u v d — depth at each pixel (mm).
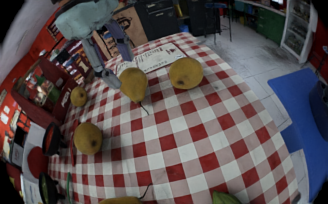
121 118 216
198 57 272
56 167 173
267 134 123
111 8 61
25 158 93
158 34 1745
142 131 187
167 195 116
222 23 2291
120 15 1294
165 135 173
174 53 308
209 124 165
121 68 341
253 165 107
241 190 92
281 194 55
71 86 360
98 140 160
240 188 95
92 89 327
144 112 210
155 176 137
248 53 1314
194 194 110
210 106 182
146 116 204
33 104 162
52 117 230
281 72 951
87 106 279
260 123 137
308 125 89
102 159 170
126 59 150
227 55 1379
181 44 339
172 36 404
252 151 119
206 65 246
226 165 122
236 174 109
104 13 58
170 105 205
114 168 156
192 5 1374
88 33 55
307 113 101
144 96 218
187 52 298
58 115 258
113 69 361
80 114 269
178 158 147
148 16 1445
